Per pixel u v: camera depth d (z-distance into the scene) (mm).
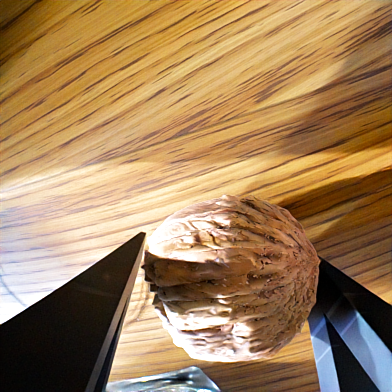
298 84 108
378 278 114
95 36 113
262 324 77
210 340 79
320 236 114
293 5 104
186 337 80
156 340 130
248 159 113
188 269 78
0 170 126
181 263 79
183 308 78
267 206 95
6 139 124
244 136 112
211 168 115
